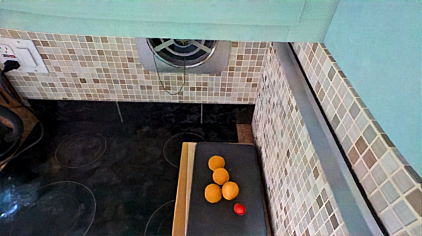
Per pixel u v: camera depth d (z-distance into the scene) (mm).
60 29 432
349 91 363
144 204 767
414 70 270
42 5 396
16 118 816
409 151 272
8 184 802
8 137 862
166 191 799
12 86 879
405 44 282
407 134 274
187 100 942
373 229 291
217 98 937
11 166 846
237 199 750
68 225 717
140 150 909
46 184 803
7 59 809
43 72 843
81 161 867
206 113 982
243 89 909
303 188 513
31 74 855
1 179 814
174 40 727
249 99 943
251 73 861
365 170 326
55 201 765
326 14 420
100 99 934
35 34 758
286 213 609
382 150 298
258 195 762
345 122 371
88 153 892
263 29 436
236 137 972
